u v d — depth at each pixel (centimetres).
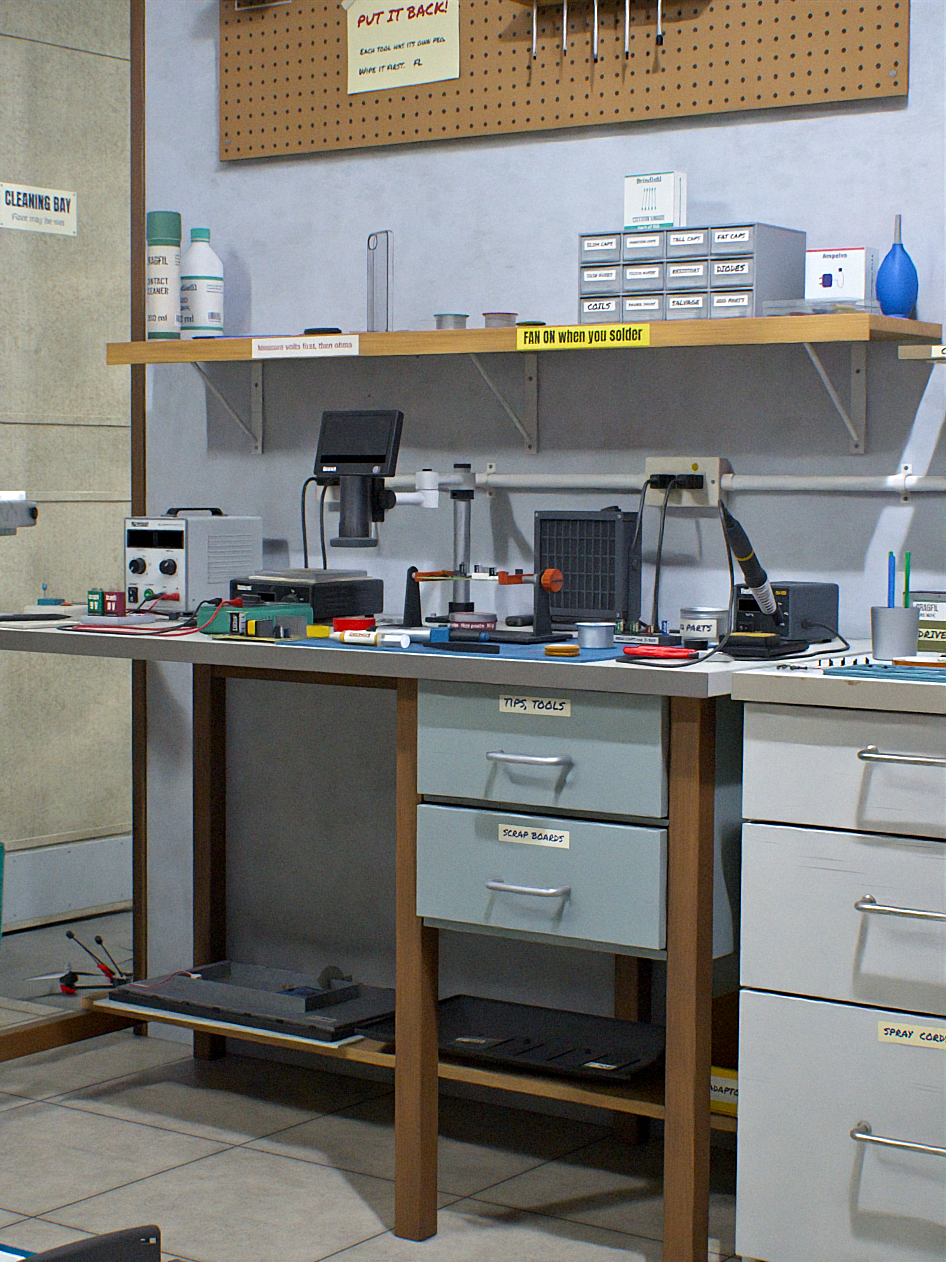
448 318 334.9
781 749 255.6
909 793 247.0
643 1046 323.6
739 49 317.3
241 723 378.2
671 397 328.6
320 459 320.5
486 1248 286.4
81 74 483.0
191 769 385.1
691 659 274.4
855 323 286.7
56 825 487.1
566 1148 329.6
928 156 304.3
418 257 352.9
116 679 499.1
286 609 317.7
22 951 463.6
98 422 490.8
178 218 359.2
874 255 305.0
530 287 341.4
